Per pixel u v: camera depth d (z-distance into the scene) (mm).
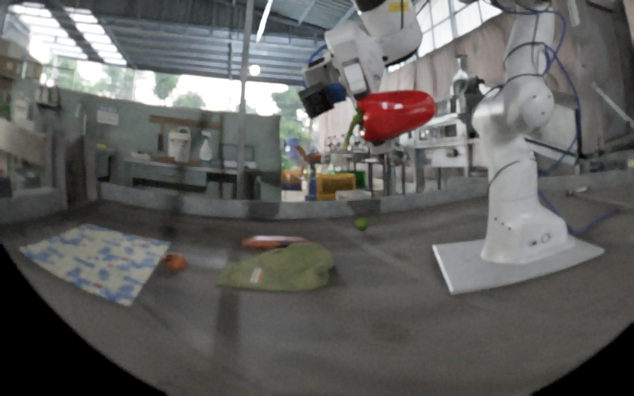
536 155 2294
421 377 195
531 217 550
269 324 342
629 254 328
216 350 234
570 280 352
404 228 1013
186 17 8909
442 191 1451
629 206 580
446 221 1056
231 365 205
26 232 301
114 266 398
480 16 5480
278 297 452
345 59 437
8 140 1370
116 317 218
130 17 8338
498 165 624
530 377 119
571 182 1151
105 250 460
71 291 211
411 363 233
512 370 156
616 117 2061
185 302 358
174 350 199
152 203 1028
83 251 397
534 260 486
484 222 954
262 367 216
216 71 12540
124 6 8310
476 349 237
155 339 208
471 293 426
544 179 1314
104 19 8349
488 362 195
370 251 763
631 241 381
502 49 4581
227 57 11304
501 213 581
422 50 7271
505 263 516
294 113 21964
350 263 668
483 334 273
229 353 235
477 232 844
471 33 5570
